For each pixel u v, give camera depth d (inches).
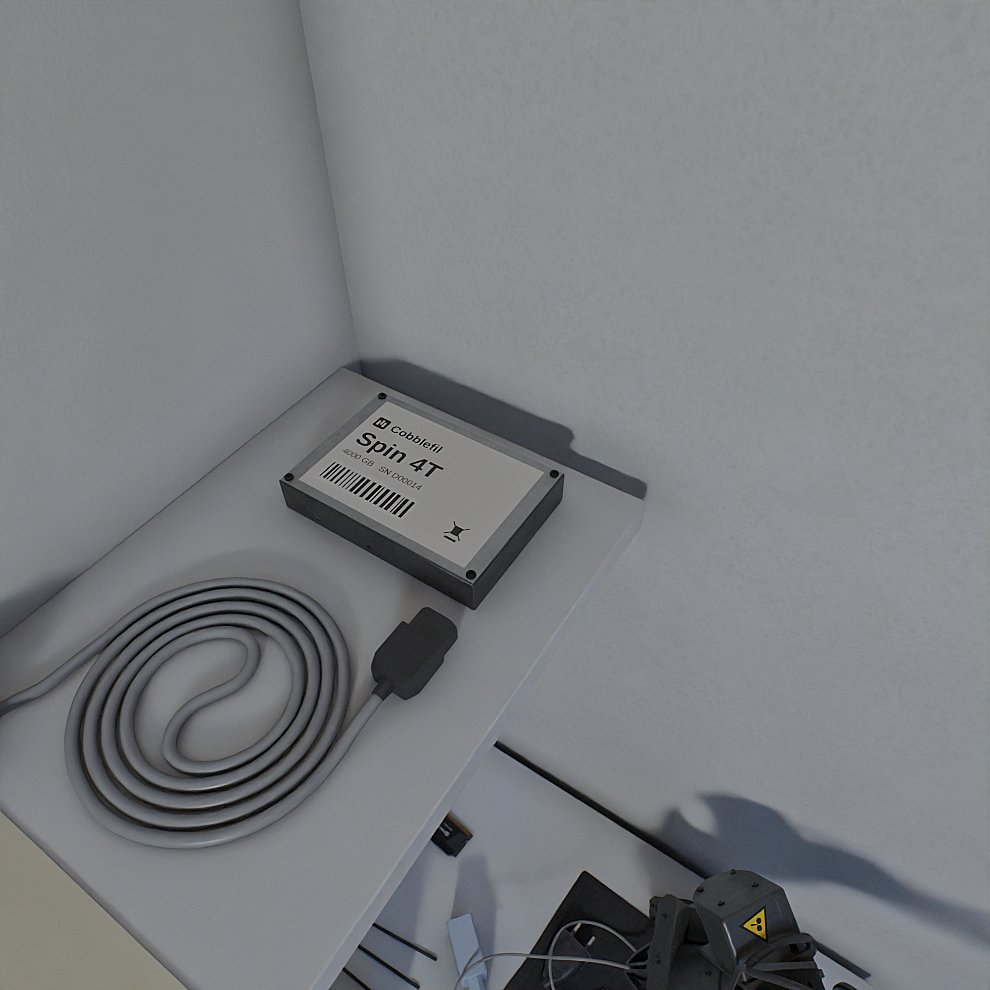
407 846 13.42
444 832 34.00
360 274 20.84
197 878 13.08
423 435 19.19
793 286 14.09
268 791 13.85
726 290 14.91
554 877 32.96
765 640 21.05
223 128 15.96
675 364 16.76
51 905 12.77
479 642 16.23
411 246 19.04
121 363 16.19
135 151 14.52
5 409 14.42
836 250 13.24
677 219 14.54
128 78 13.84
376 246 19.77
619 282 16.21
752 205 13.56
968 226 11.87
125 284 15.50
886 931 27.68
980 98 10.77
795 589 19.11
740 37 11.98
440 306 19.85
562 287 17.17
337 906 12.76
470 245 17.92
